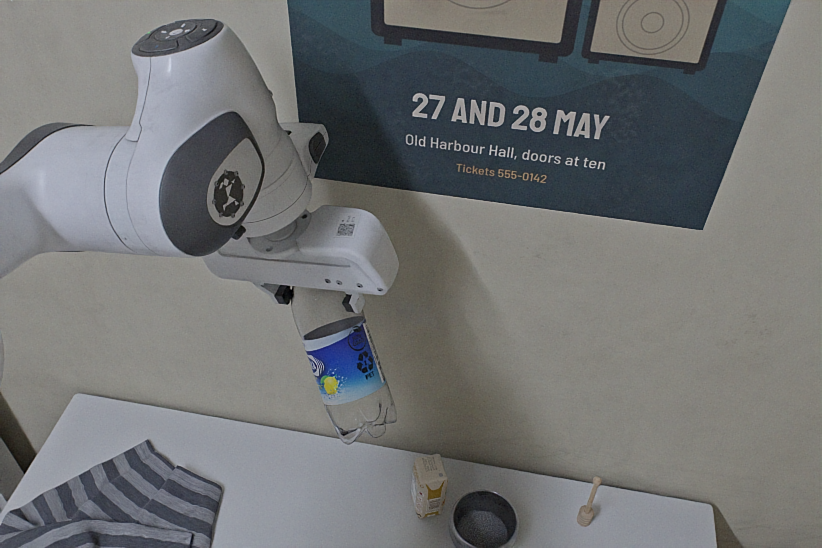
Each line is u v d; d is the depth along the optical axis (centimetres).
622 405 99.8
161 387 117.6
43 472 110.6
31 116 84.3
